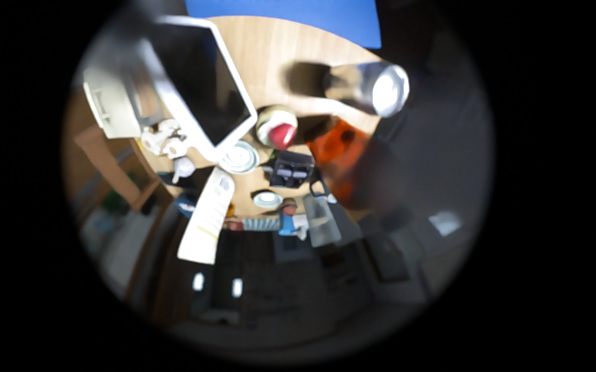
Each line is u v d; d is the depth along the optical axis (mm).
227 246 2836
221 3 125
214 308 1186
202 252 138
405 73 633
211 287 1662
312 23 177
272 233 1828
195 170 271
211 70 102
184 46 67
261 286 1119
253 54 138
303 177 275
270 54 140
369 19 148
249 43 126
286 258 1201
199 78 90
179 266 796
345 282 1152
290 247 1297
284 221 372
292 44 132
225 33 111
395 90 74
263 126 167
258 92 176
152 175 389
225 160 242
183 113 80
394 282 709
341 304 914
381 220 68
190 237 122
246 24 107
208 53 94
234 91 137
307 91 181
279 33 120
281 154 242
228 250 2734
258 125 176
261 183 320
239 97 146
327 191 241
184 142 142
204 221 159
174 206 1303
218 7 131
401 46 480
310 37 125
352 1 123
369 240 1699
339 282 1159
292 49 137
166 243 940
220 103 118
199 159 249
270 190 346
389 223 60
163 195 1526
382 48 534
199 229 144
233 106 137
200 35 78
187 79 79
